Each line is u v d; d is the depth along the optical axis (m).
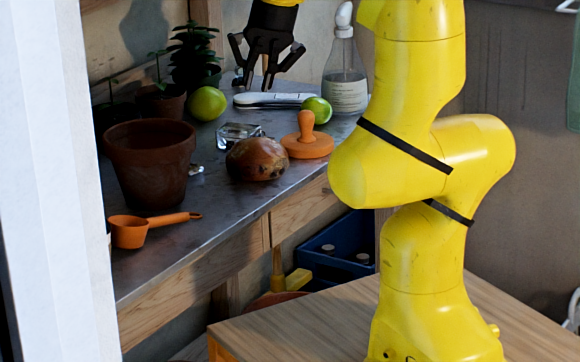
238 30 2.668
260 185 2.054
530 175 3.000
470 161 1.635
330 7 2.973
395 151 1.588
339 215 3.254
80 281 1.359
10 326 1.199
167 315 1.873
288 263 3.083
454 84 1.583
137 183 1.944
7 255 1.158
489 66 2.932
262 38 2.120
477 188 1.658
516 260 3.124
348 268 2.993
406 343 1.717
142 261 1.823
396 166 1.591
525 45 2.862
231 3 2.624
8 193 1.140
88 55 2.279
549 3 2.765
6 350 1.209
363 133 1.607
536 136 2.947
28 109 1.229
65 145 1.287
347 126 2.280
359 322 1.894
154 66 2.393
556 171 2.959
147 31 2.407
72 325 1.365
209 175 2.097
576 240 3.011
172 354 2.738
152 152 1.902
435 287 1.700
